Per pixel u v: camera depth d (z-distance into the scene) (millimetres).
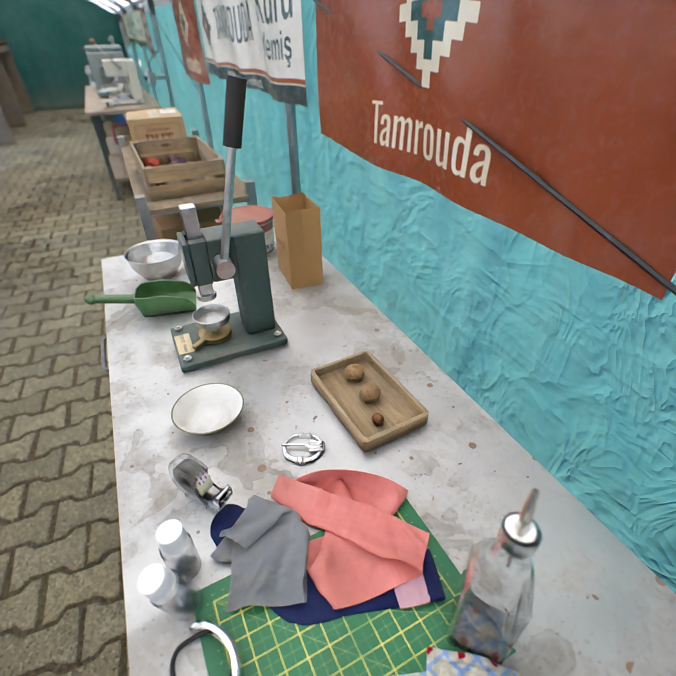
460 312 1207
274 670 444
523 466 648
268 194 2600
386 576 514
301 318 983
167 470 650
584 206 685
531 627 476
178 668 449
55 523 1497
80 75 9004
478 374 1183
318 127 1676
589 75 624
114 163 4693
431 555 532
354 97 1227
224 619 483
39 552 1410
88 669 1151
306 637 468
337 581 505
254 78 1994
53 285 2879
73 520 1501
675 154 549
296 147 1832
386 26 1015
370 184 1434
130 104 4113
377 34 1048
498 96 787
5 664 1162
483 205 896
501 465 650
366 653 455
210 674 442
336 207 1761
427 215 1226
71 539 1445
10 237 3553
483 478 632
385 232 1461
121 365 853
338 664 448
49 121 8000
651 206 595
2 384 2081
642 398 771
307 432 707
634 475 825
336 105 1351
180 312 1009
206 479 579
